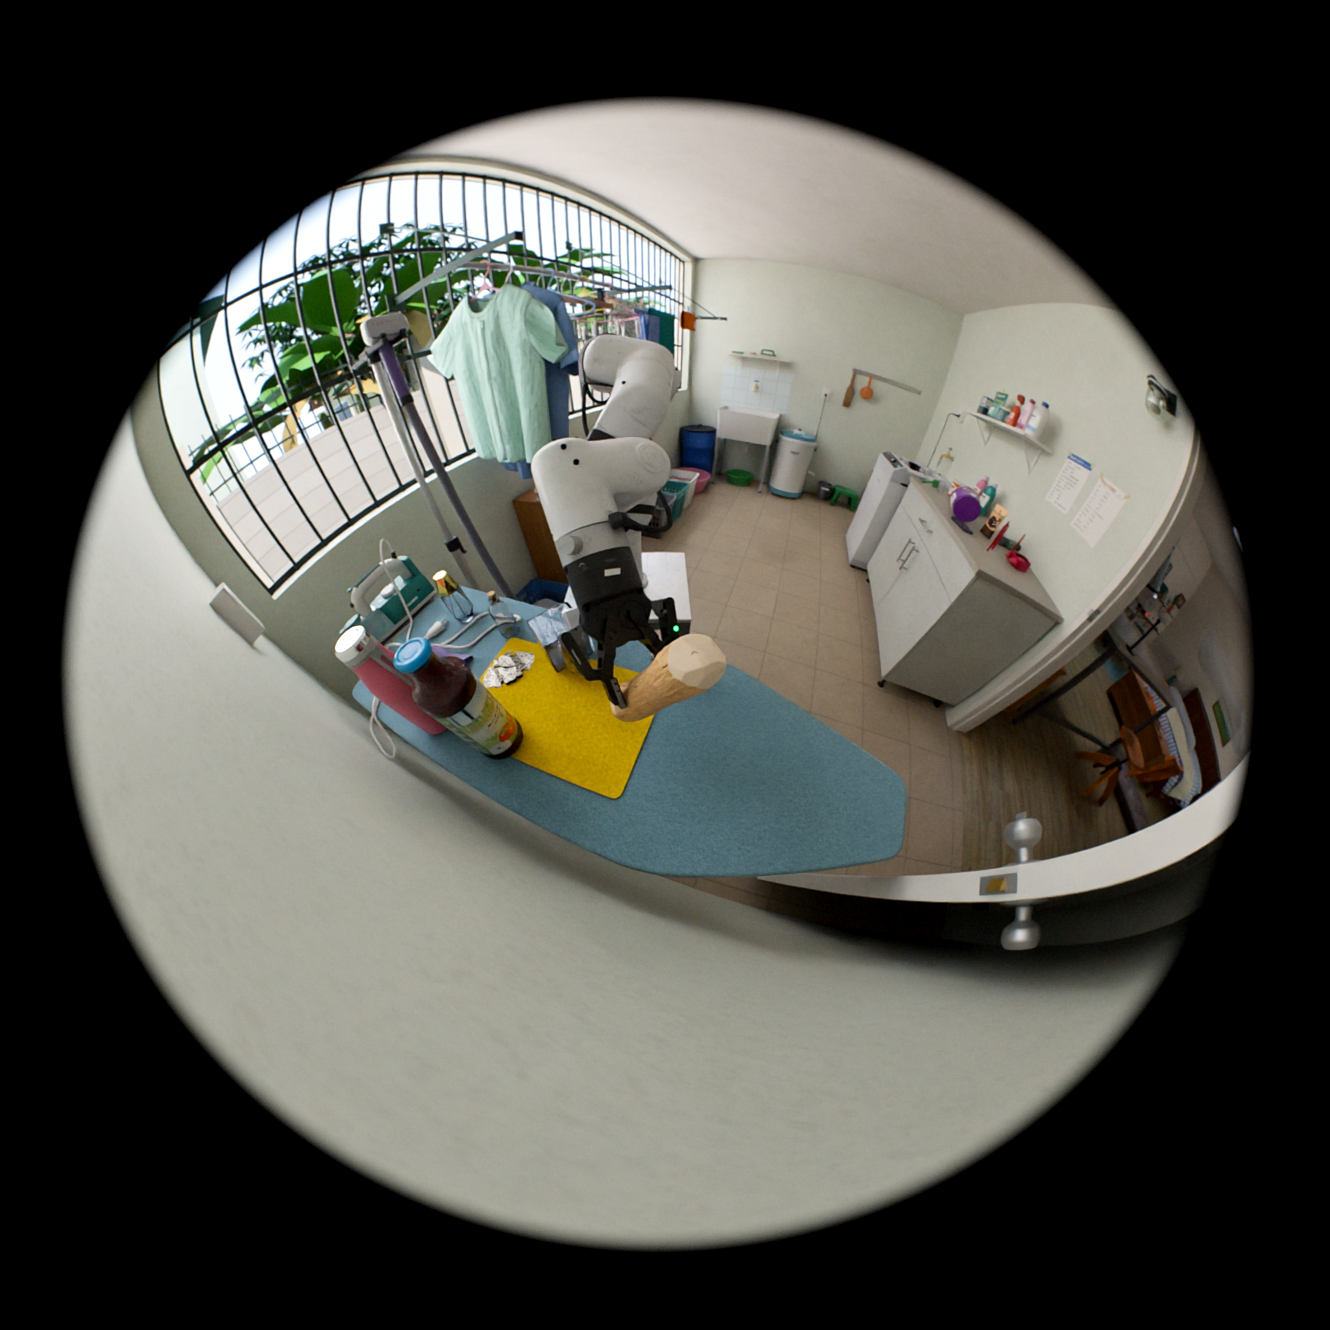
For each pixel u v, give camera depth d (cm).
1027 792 104.5
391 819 19.4
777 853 35.0
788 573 206.6
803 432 246.1
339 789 16.7
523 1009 7.1
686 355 220.2
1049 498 67.2
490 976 8.3
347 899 7.1
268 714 16.2
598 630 30.8
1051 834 86.3
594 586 28.1
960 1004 10.4
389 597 56.5
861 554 202.0
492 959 9.6
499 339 55.4
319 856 8.1
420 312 129.4
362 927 6.3
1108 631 63.1
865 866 98.6
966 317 77.4
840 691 148.4
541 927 16.1
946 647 108.2
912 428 197.8
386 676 32.3
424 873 14.4
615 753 43.2
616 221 63.4
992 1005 8.2
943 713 138.5
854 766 41.5
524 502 127.4
